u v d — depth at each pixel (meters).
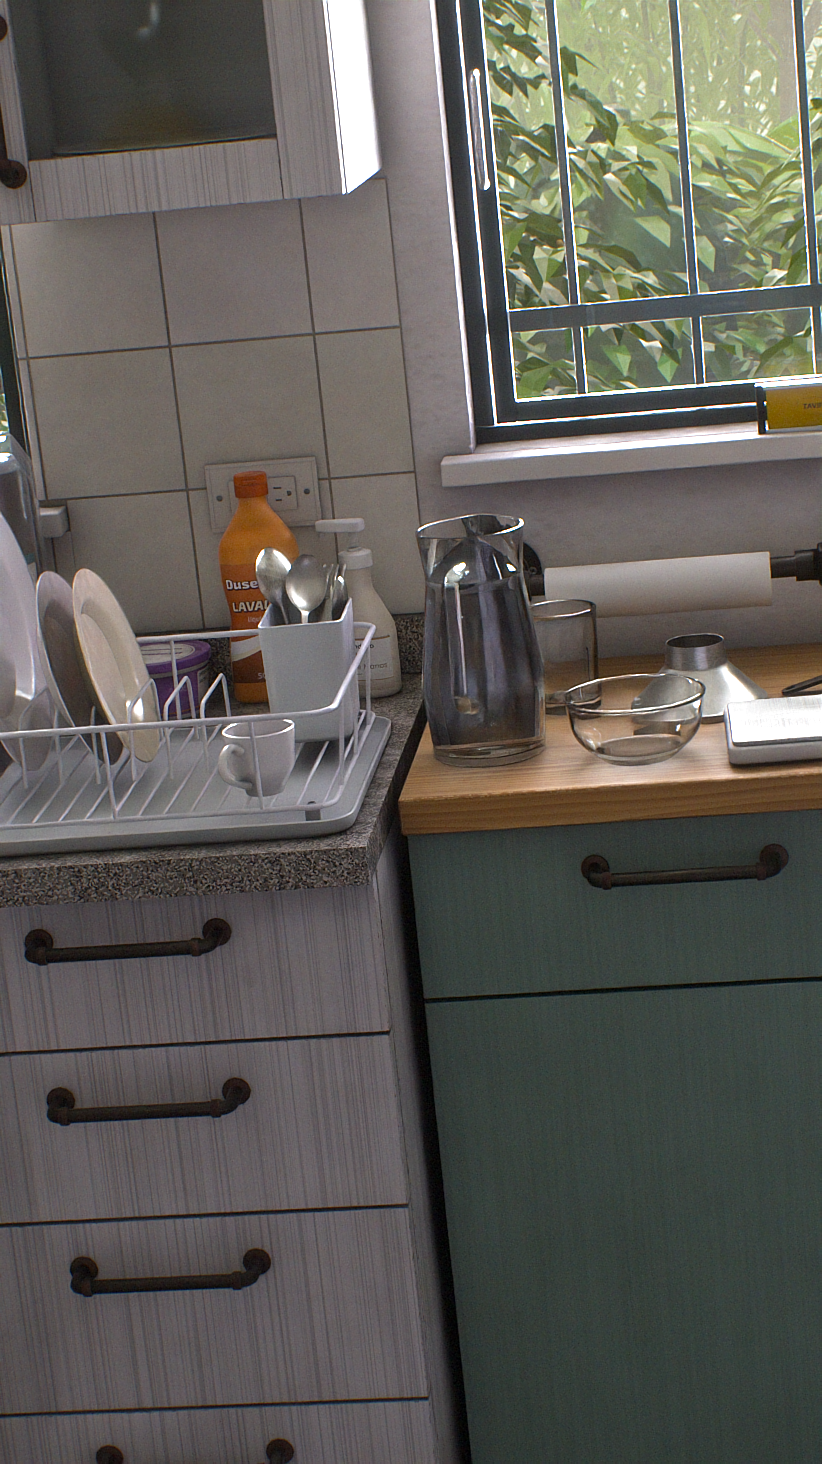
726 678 2.796
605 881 2.601
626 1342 2.770
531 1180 2.736
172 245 2.995
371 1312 2.661
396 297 2.985
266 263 2.990
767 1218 2.721
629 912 2.656
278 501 3.047
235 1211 2.648
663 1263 2.745
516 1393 2.797
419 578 3.061
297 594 2.807
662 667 2.831
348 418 3.024
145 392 3.039
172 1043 2.619
